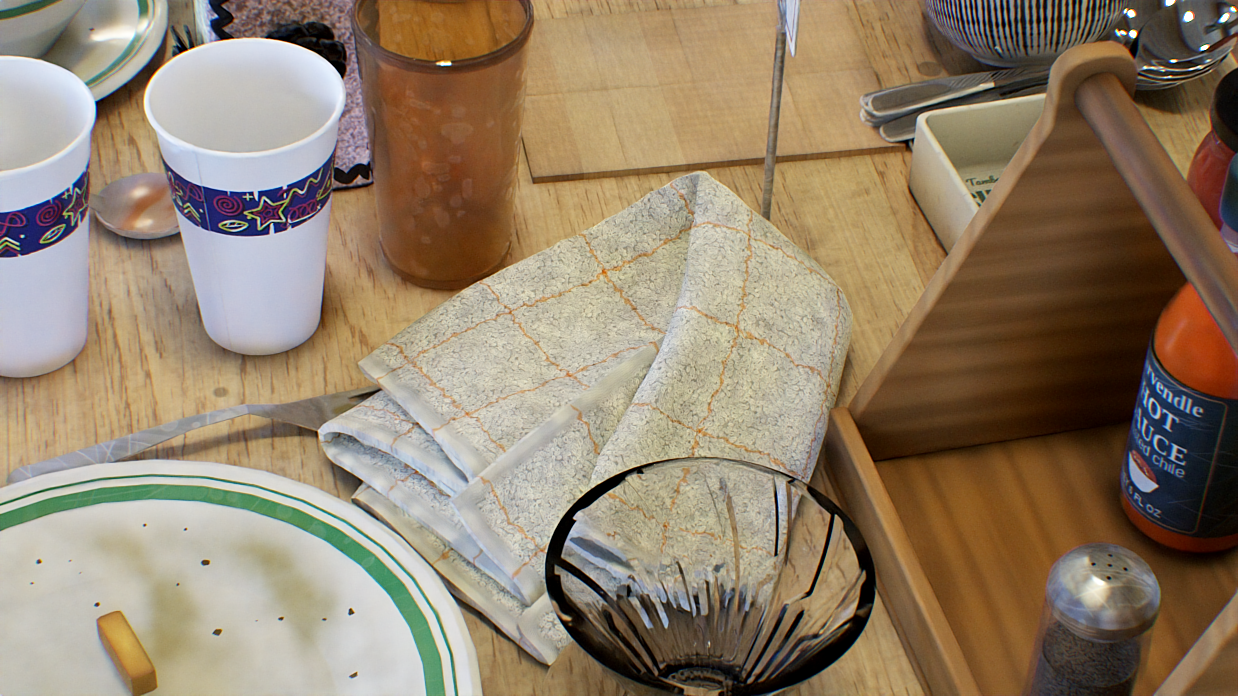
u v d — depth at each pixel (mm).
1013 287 1037
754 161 1242
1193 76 1270
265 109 1119
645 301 1107
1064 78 973
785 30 1057
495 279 1108
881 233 1208
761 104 1273
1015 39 1257
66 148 1041
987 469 1083
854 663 1012
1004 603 1027
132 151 1236
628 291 1111
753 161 1242
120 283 1165
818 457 1096
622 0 1343
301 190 1071
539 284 1108
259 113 1120
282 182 1061
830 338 1099
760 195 1227
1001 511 1065
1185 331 988
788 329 1084
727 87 1282
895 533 1017
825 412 1086
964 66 1309
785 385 1074
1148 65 1270
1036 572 1040
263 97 1116
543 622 1004
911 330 1041
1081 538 1055
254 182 1056
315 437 1095
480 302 1100
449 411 1050
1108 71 976
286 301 1112
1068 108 983
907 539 1015
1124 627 910
